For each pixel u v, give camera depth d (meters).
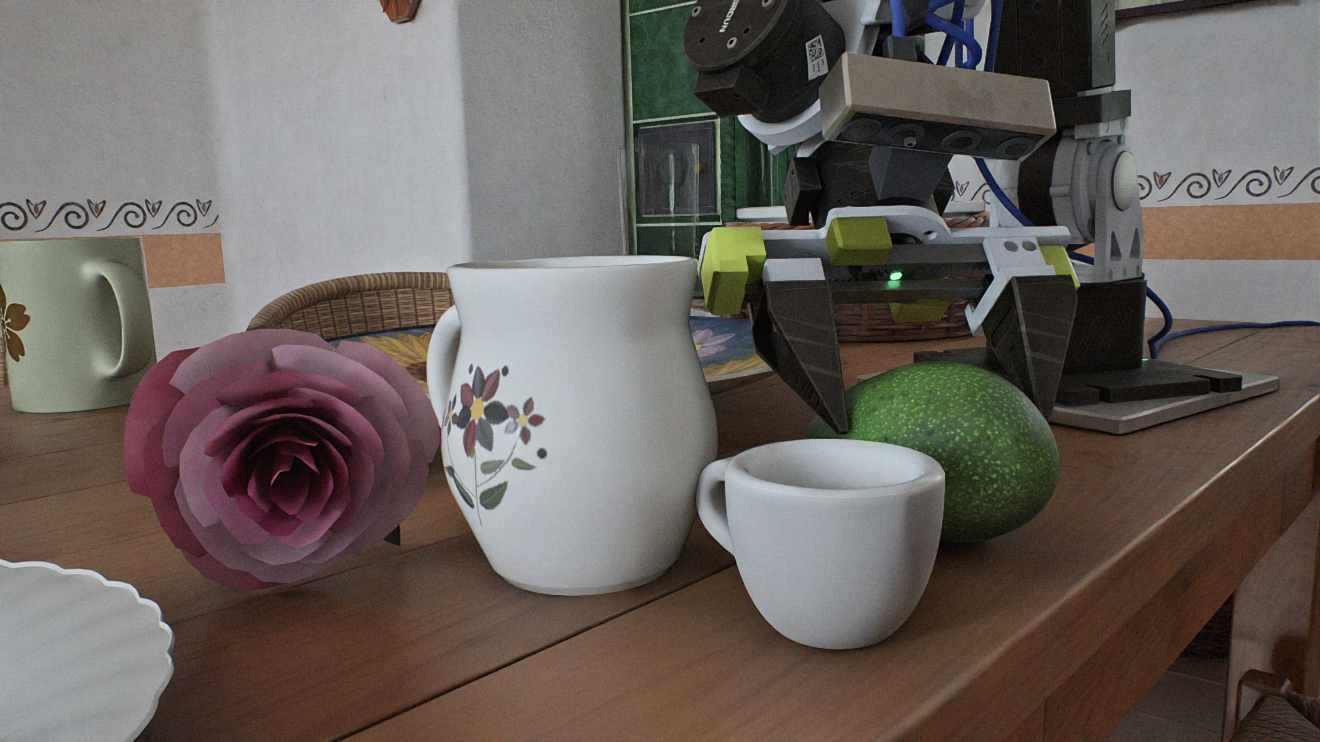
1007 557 0.345
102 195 2.026
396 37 1.779
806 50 0.393
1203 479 0.435
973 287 0.406
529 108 1.844
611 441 0.298
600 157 2.013
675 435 0.309
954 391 0.334
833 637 0.269
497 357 0.305
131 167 2.067
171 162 2.132
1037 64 0.588
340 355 0.316
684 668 0.267
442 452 0.327
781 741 0.229
